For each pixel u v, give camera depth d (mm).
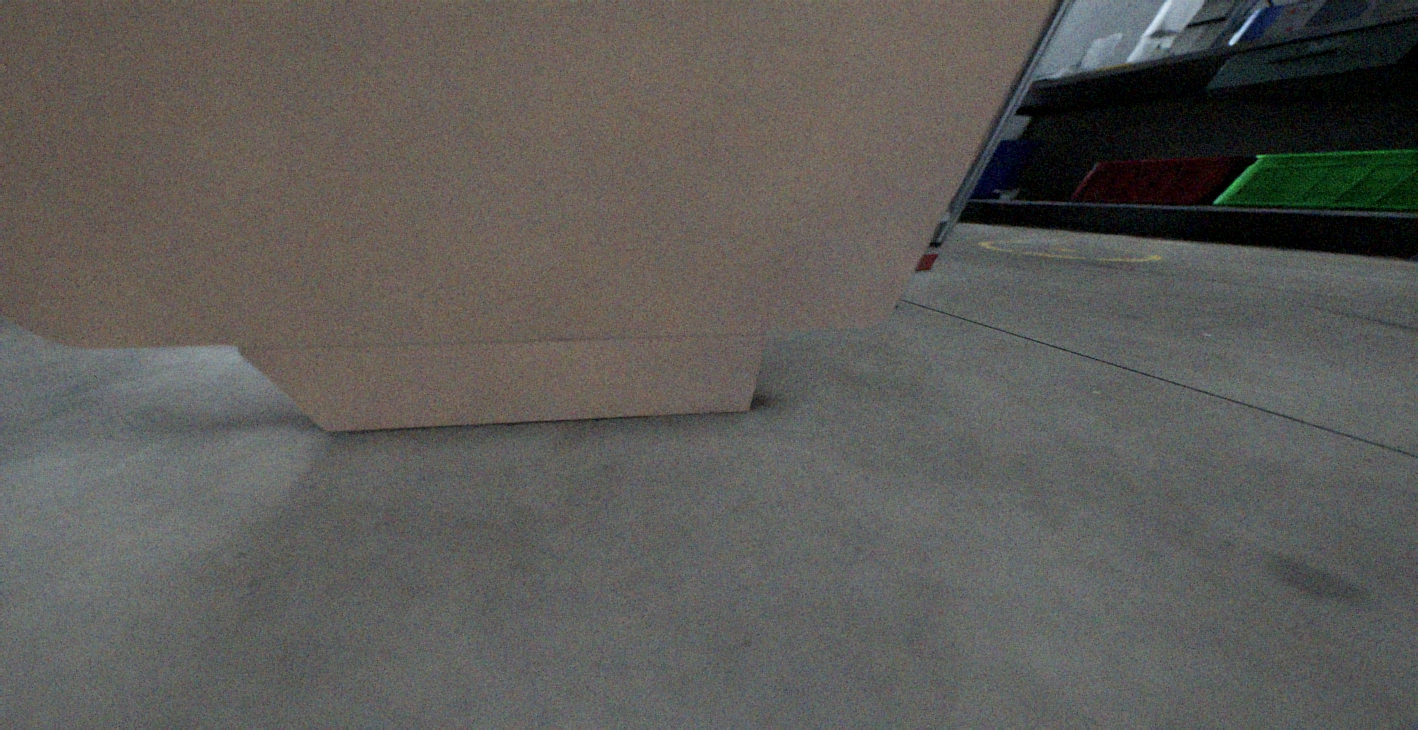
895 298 256
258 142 157
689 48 149
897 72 162
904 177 196
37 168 156
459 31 139
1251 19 1305
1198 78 1645
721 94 161
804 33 149
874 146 183
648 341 258
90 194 164
